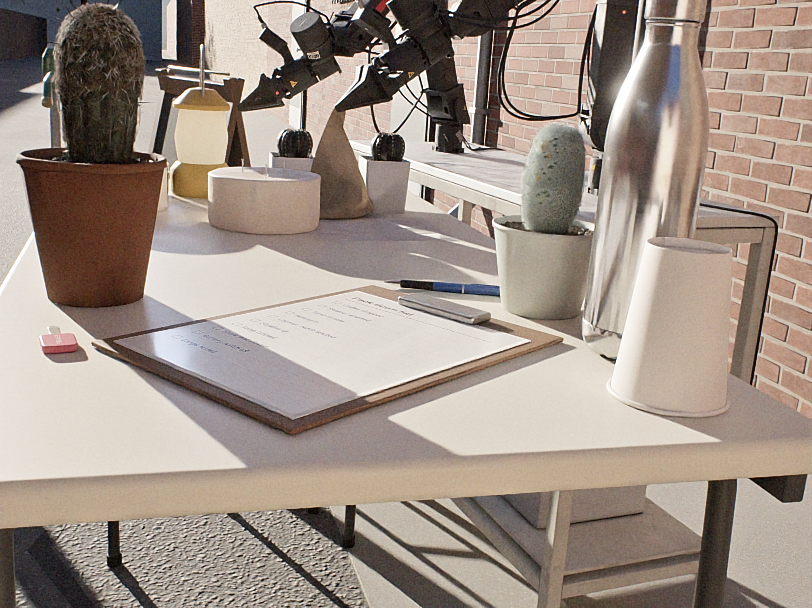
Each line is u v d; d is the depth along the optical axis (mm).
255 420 593
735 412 666
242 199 1180
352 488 541
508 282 882
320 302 862
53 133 3105
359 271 1024
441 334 786
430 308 848
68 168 761
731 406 677
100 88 784
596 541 1530
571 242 845
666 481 601
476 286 952
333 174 1356
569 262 854
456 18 1367
